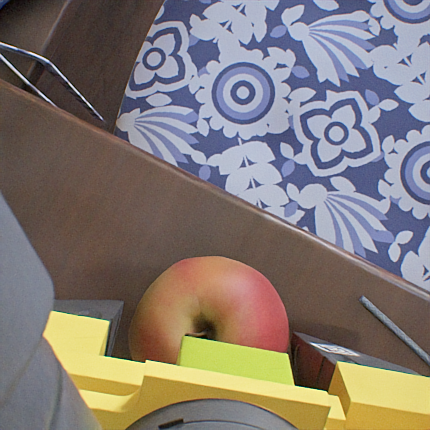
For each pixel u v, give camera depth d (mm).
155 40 527
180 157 508
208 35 516
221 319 228
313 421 147
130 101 523
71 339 171
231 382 147
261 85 511
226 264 241
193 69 514
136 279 285
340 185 501
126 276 286
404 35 510
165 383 143
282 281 283
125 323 284
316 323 280
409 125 503
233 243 285
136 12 822
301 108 508
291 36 514
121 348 283
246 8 517
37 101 295
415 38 509
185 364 150
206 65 514
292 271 283
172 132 510
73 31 670
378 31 512
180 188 288
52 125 293
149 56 525
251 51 514
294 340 249
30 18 581
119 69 866
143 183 289
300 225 499
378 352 278
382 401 173
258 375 152
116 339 283
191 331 230
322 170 503
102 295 285
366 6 515
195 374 147
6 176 292
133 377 158
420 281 492
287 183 504
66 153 292
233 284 231
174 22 525
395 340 278
